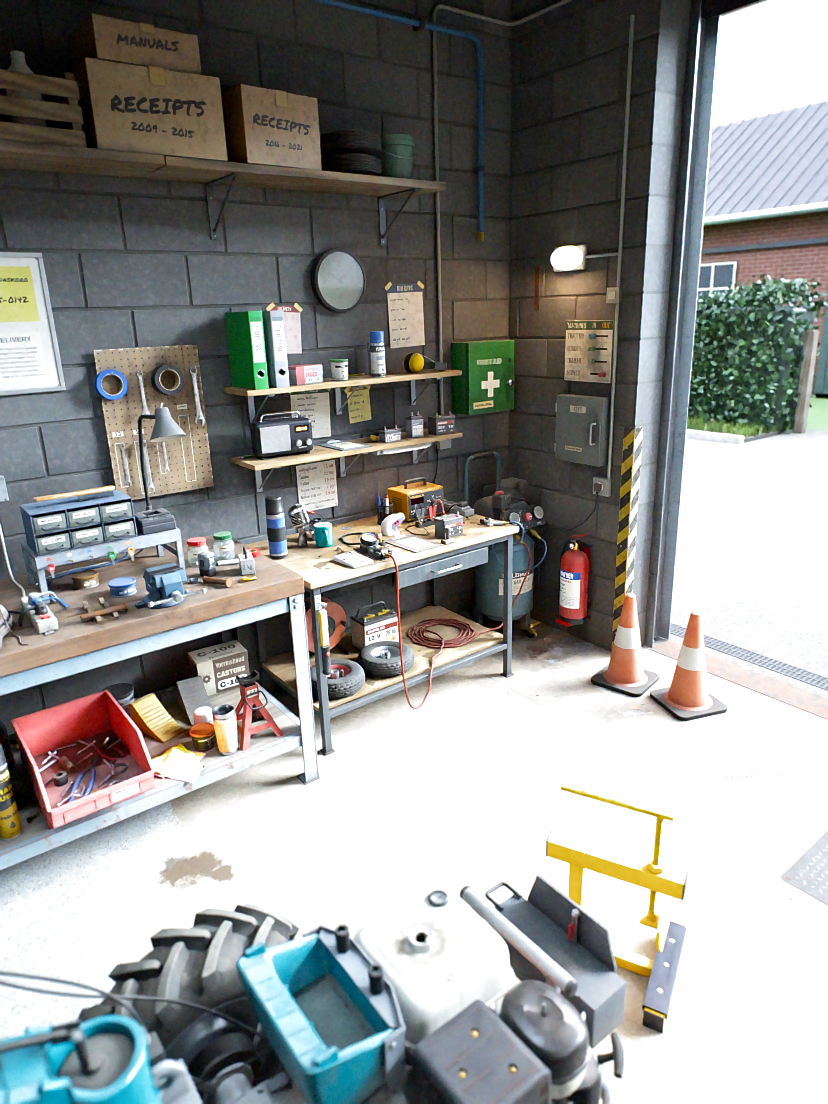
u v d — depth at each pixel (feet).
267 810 8.935
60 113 7.428
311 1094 3.800
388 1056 4.016
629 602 11.230
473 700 11.288
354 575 9.545
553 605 13.620
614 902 7.384
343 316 10.973
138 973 4.672
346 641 11.937
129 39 7.661
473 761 9.765
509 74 11.787
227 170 8.537
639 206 10.486
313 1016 4.461
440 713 10.955
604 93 10.554
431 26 10.555
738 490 23.258
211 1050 4.792
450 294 12.075
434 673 10.945
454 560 10.659
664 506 12.419
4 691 6.955
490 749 10.018
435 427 11.621
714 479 24.798
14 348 8.459
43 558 7.925
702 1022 6.124
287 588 8.551
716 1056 5.845
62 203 8.446
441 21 10.858
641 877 6.228
